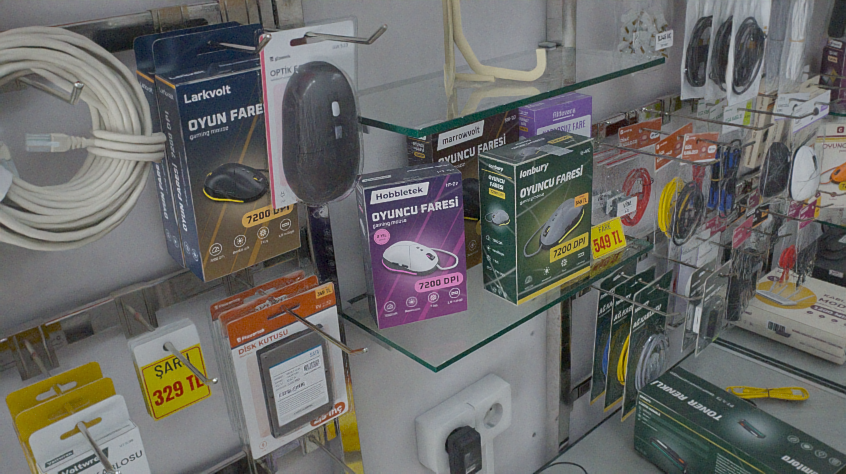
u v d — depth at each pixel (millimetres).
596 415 1333
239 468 783
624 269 1175
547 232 798
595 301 1221
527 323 1106
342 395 737
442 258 766
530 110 872
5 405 619
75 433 529
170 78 531
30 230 466
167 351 609
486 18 877
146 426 718
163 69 541
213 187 573
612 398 1217
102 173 502
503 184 759
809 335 1395
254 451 684
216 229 591
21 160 577
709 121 1112
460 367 1026
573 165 794
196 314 722
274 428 678
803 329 1401
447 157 818
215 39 560
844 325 1379
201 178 562
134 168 507
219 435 780
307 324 620
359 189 729
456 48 858
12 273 595
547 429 1222
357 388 901
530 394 1165
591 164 813
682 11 1162
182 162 553
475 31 871
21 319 610
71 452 507
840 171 1542
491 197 781
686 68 1024
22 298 606
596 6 1012
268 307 643
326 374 699
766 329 1468
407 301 773
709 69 1015
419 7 805
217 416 772
